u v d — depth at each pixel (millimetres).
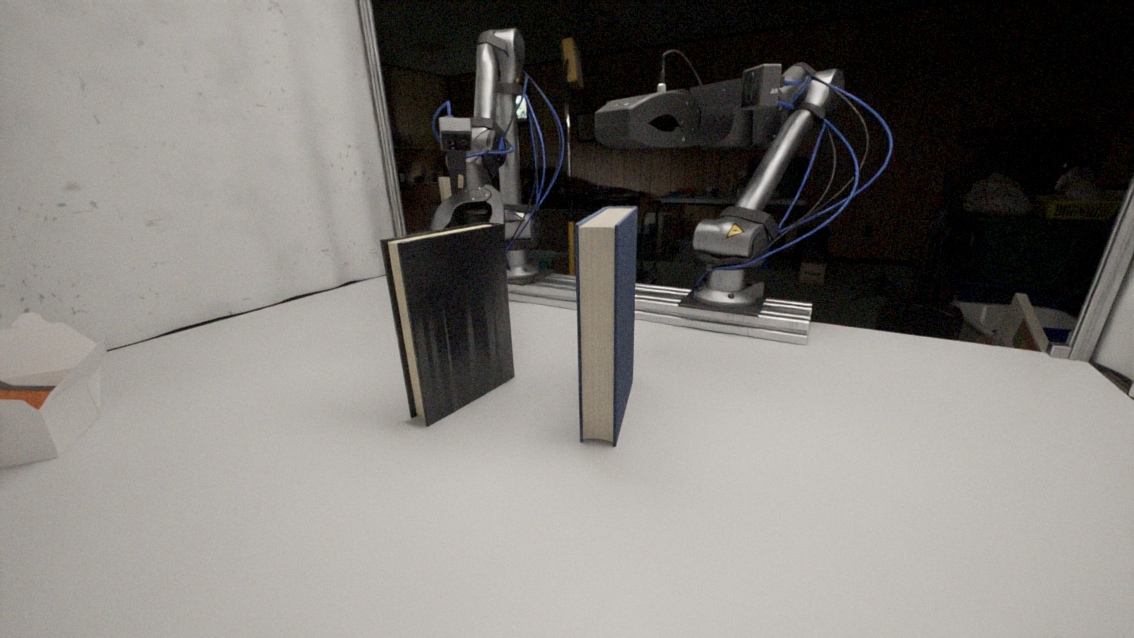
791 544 345
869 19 4217
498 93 877
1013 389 556
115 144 748
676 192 5180
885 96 4336
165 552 355
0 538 374
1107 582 308
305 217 1038
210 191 869
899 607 295
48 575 338
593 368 450
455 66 5976
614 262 400
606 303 422
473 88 6486
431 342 494
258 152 939
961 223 3039
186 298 866
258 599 314
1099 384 561
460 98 6644
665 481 416
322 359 703
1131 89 3601
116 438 510
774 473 422
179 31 795
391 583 323
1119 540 340
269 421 535
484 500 400
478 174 709
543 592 313
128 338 787
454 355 525
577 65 1927
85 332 742
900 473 418
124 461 469
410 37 4548
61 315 719
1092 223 2373
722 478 418
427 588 318
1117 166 2609
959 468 422
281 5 928
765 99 492
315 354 722
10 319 682
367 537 364
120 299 770
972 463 428
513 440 484
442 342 507
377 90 1113
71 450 490
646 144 529
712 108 597
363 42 1104
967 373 599
